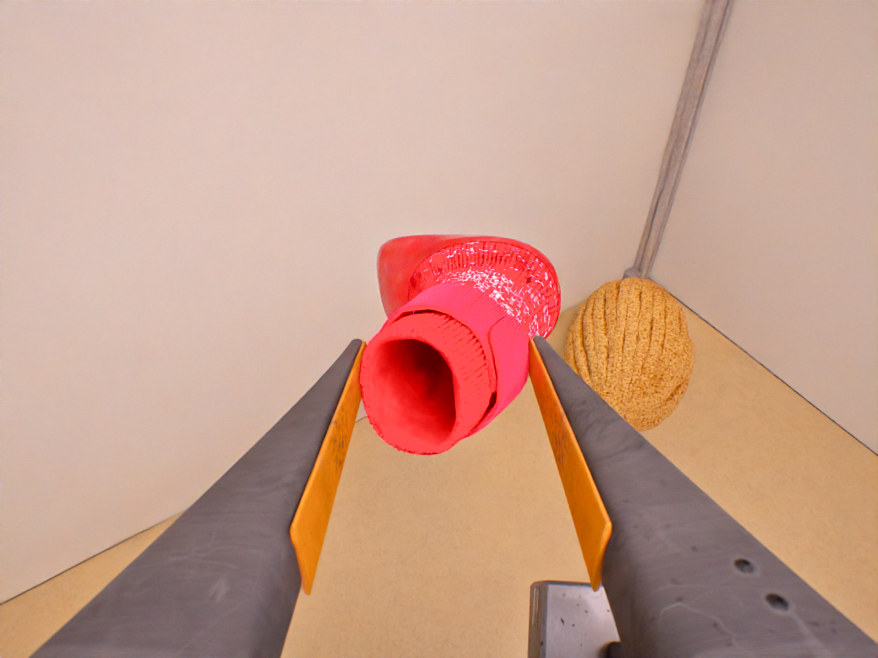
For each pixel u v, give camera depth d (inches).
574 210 21.54
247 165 12.63
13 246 10.52
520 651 15.79
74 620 2.34
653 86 19.30
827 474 19.36
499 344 5.30
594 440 3.84
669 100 20.42
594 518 3.22
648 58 18.13
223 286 14.45
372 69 12.83
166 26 9.68
